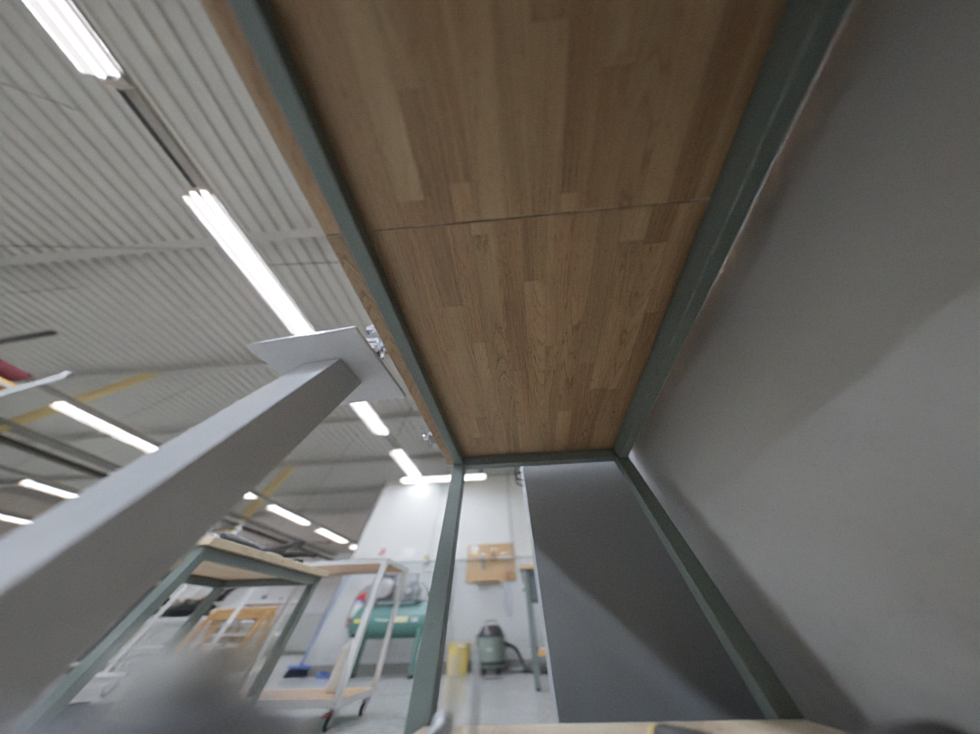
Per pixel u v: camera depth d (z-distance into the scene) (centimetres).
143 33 320.1
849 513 36.1
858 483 34.7
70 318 591.7
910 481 30.1
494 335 57.8
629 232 43.6
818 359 37.5
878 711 35.6
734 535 56.6
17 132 378.4
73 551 20.9
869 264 31.2
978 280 24.3
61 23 130.2
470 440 88.2
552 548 76.1
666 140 35.5
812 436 39.4
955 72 24.1
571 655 55.8
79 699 196.1
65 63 338.5
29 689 18.1
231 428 34.8
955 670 28.5
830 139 33.3
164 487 26.7
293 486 1248.8
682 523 74.8
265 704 5.0
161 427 901.1
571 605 63.6
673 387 71.2
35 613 18.9
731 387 52.7
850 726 39.2
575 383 69.5
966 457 26.1
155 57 337.0
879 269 30.4
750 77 31.7
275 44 27.1
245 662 5.2
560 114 33.5
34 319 591.3
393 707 142.1
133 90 150.6
